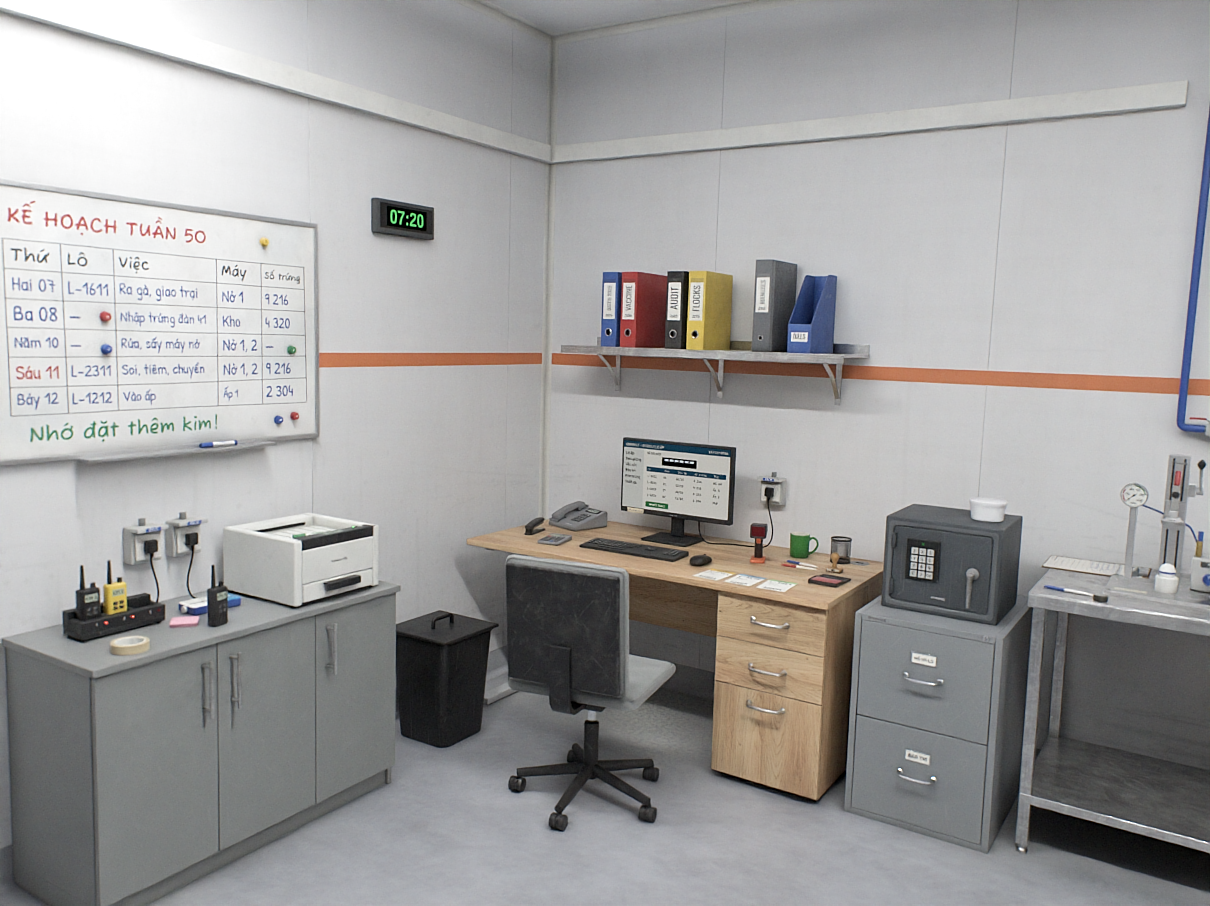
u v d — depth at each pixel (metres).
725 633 3.572
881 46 3.813
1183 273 3.337
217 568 3.342
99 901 2.622
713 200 4.250
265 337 3.400
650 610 4.411
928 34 3.716
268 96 3.349
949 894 2.936
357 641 3.312
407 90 3.883
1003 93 3.592
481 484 4.478
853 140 3.901
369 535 3.349
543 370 4.796
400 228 3.862
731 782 3.619
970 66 3.645
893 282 3.861
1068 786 3.226
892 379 3.894
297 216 3.491
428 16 3.944
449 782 3.556
